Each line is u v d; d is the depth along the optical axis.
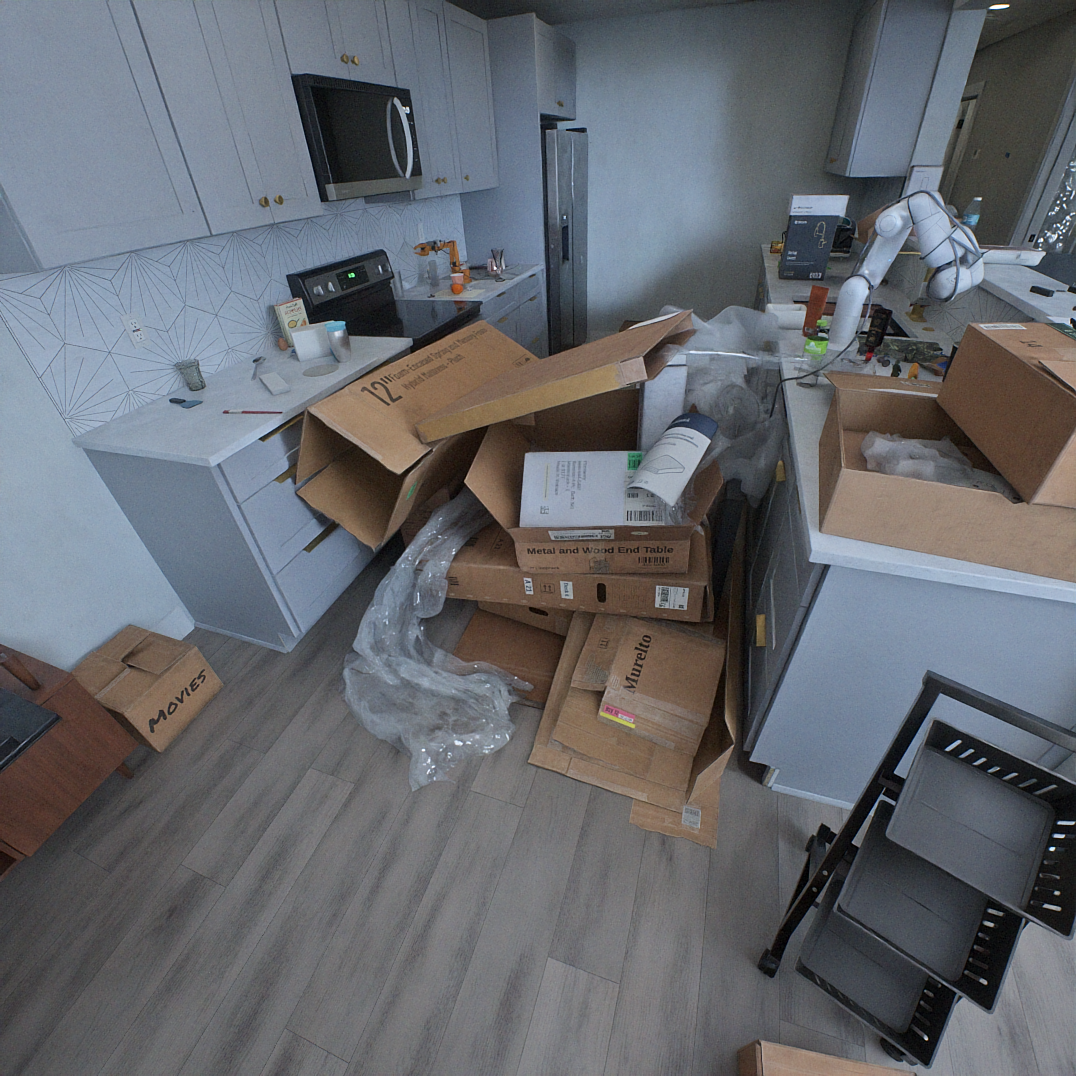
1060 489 0.755
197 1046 1.075
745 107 3.604
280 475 1.711
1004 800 0.858
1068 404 0.716
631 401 1.889
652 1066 1.025
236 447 1.505
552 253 3.742
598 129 3.979
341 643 2.047
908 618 0.998
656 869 1.335
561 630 1.993
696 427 1.444
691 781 1.519
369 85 2.085
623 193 4.195
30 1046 1.068
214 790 1.570
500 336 2.320
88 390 1.629
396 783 1.566
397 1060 1.052
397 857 1.393
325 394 1.828
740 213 4.013
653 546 1.525
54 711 1.313
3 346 1.395
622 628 1.709
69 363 1.562
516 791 1.528
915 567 0.908
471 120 3.040
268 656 2.010
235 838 1.449
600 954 1.192
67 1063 1.046
